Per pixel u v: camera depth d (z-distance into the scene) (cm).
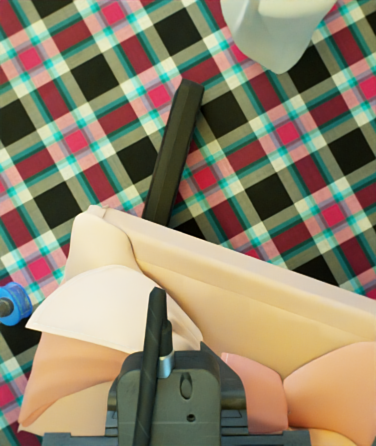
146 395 32.3
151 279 54.3
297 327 54.9
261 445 41.9
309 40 76.8
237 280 54.2
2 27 77.4
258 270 55.6
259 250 78.0
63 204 77.8
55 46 77.5
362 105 77.8
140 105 77.7
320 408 54.3
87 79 77.6
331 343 55.1
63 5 77.4
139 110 77.7
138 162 77.8
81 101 77.6
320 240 78.1
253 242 78.0
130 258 53.2
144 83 77.6
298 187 77.9
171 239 55.5
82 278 49.8
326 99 77.8
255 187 77.9
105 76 77.6
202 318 54.9
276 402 52.0
